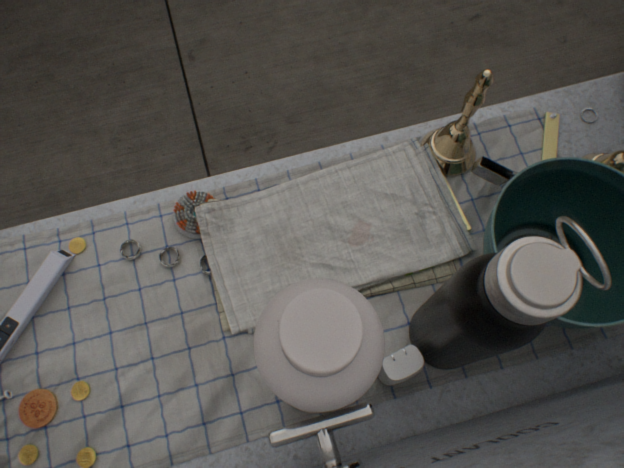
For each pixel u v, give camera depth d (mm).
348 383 302
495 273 325
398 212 590
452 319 393
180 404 535
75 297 570
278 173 613
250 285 565
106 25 1900
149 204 603
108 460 519
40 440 525
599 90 645
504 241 581
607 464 229
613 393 399
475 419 508
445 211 590
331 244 579
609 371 542
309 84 1817
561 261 318
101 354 548
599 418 305
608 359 546
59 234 592
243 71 1836
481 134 627
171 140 1754
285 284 565
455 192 604
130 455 520
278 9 1916
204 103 1797
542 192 547
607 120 632
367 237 581
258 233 584
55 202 1689
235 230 582
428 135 618
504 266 323
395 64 1840
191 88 1816
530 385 539
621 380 473
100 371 544
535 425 351
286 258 574
